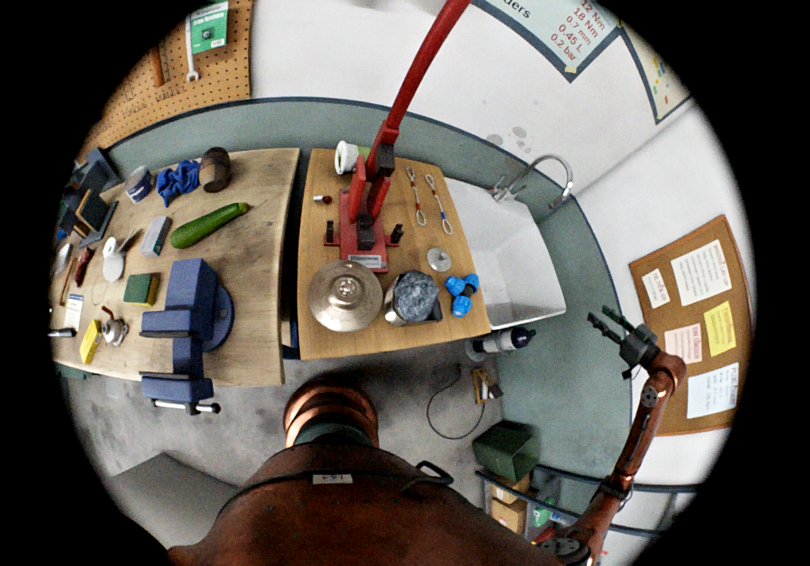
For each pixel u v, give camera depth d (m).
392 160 0.261
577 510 0.559
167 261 0.261
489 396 1.404
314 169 0.463
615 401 0.625
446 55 0.264
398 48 0.245
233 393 0.871
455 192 0.691
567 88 0.279
